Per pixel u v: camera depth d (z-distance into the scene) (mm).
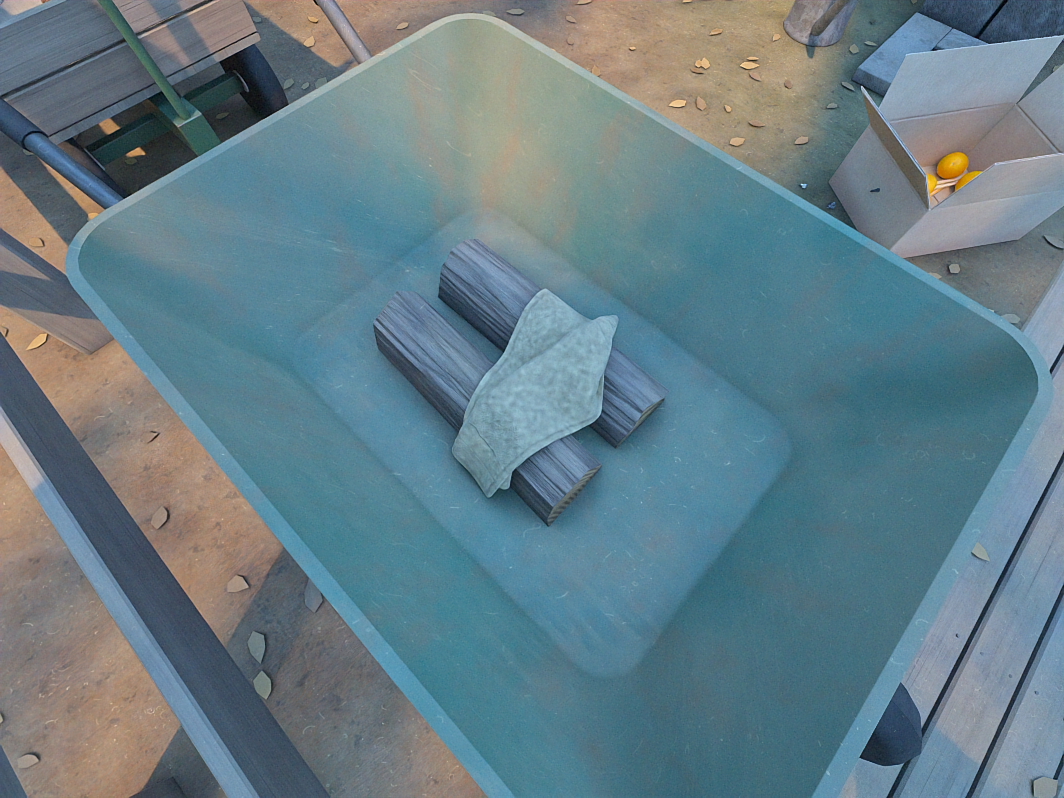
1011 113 1210
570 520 626
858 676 363
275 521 392
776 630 452
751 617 487
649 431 677
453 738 334
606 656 563
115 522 659
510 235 817
